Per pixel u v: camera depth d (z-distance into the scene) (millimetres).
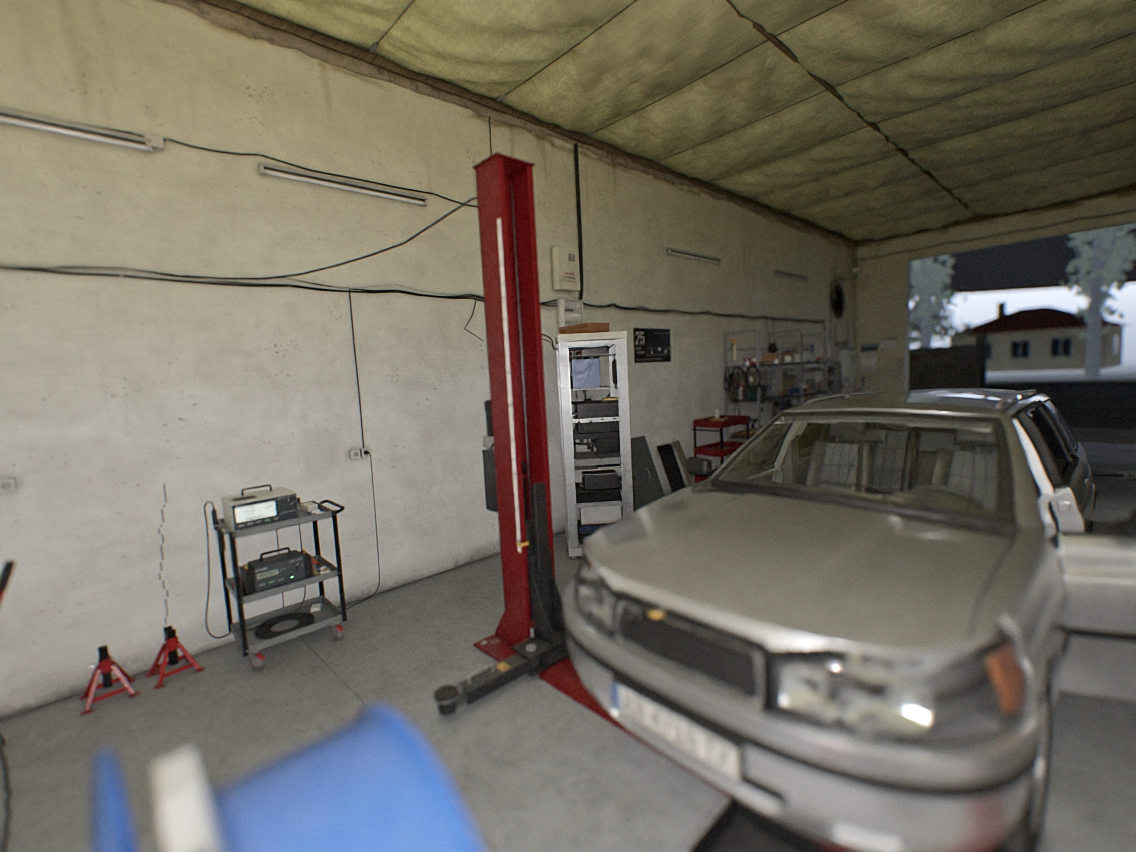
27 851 1929
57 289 2836
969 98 5038
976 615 1613
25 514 2782
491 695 2726
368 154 3960
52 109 2798
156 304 3127
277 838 861
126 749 2458
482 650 3163
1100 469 6969
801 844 1744
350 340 3917
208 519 3344
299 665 3120
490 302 2973
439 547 4494
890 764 1354
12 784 2272
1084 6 3680
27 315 2762
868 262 10874
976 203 8675
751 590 1769
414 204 4227
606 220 5778
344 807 921
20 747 2512
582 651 2103
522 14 3378
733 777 1578
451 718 2558
